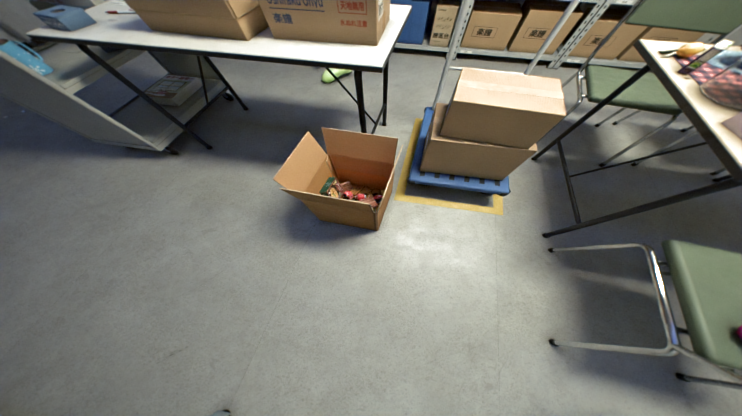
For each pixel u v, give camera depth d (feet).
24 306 2.908
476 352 2.678
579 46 5.733
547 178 4.120
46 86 2.714
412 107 5.231
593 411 2.403
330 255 3.305
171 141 4.117
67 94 2.795
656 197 3.911
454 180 3.413
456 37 3.077
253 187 3.959
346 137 2.761
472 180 3.416
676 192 3.972
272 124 4.869
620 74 3.516
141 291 3.017
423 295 3.018
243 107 5.042
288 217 3.641
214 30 2.240
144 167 4.186
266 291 3.029
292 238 3.445
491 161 2.979
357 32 2.141
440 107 3.077
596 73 3.526
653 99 3.164
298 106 5.218
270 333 2.767
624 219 3.670
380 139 2.675
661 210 3.769
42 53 3.234
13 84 2.787
